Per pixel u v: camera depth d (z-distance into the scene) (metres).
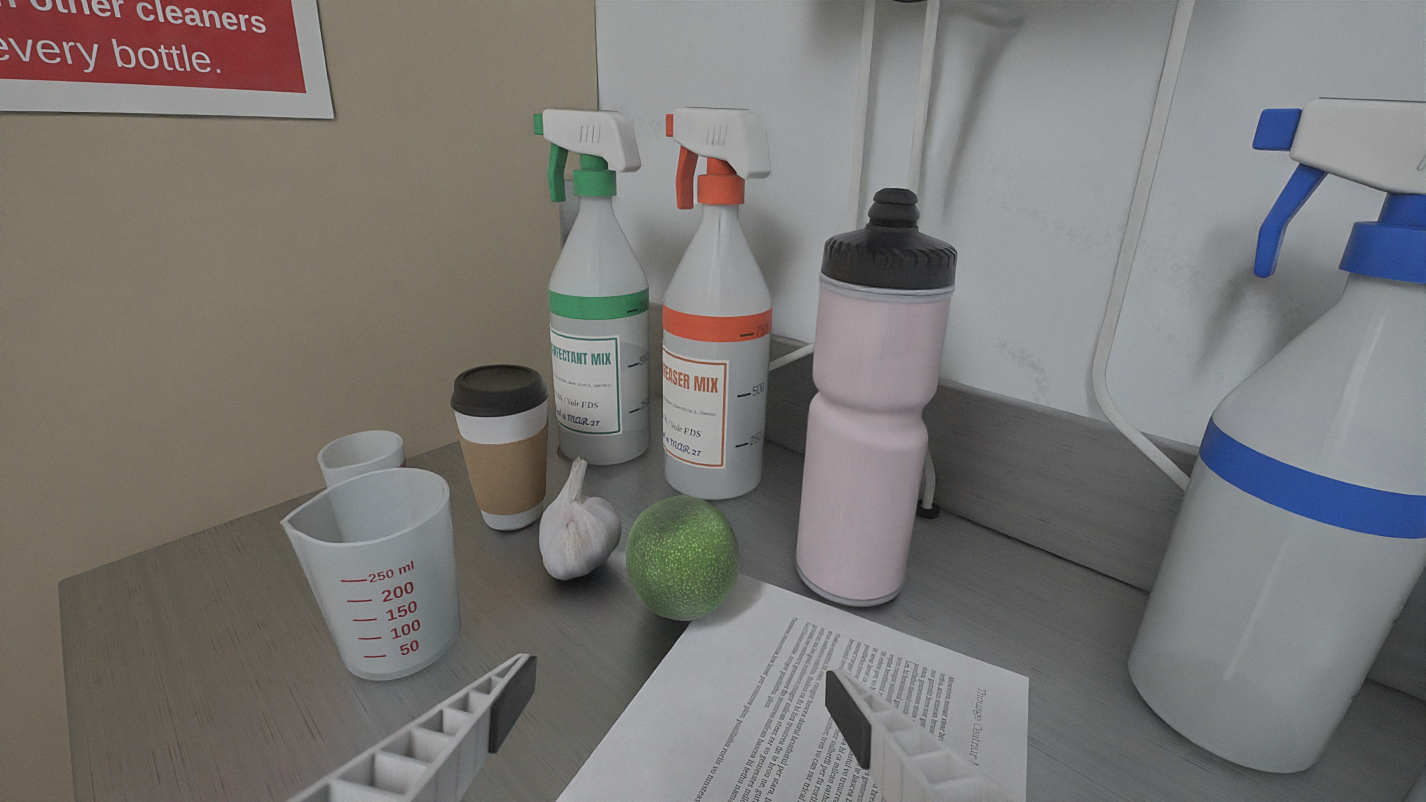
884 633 0.341
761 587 0.375
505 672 0.140
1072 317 0.382
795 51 0.468
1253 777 0.260
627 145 0.443
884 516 0.335
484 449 0.388
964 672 0.315
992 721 0.287
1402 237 0.207
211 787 0.245
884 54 0.422
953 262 0.299
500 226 0.583
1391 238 0.210
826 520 0.348
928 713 0.291
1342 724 0.285
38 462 0.370
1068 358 0.390
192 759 0.255
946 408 0.440
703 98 0.540
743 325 0.420
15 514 0.366
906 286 0.289
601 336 0.472
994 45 0.374
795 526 0.439
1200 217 0.326
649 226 0.629
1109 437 0.371
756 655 0.324
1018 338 0.408
